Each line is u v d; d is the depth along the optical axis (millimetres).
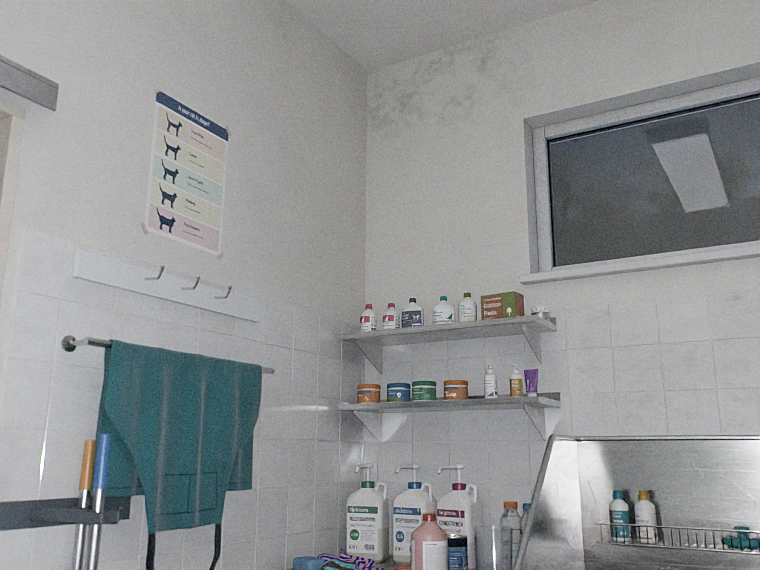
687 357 2272
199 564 1981
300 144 2657
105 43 1917
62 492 1647
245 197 2345
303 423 2462
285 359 2416
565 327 2486
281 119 2571
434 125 2941
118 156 1909
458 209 2802
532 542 1891
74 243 1751
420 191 2907
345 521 2613
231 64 2363
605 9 2671
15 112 1661
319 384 2571
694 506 2159
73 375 1706
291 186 2576
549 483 2071
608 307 2427
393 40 2944
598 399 2380
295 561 2241
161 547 1874
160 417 1794
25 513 1566
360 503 2478
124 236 1895
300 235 2589
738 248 2236
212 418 1972
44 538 1598
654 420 2281
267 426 2296
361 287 2919
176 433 1861
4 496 1530
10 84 1585
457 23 2829
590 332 2439
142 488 1785
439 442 2629
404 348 2783
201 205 2159
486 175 2772
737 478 2119
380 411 2664
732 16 2435
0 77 1567
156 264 1979
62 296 1705
